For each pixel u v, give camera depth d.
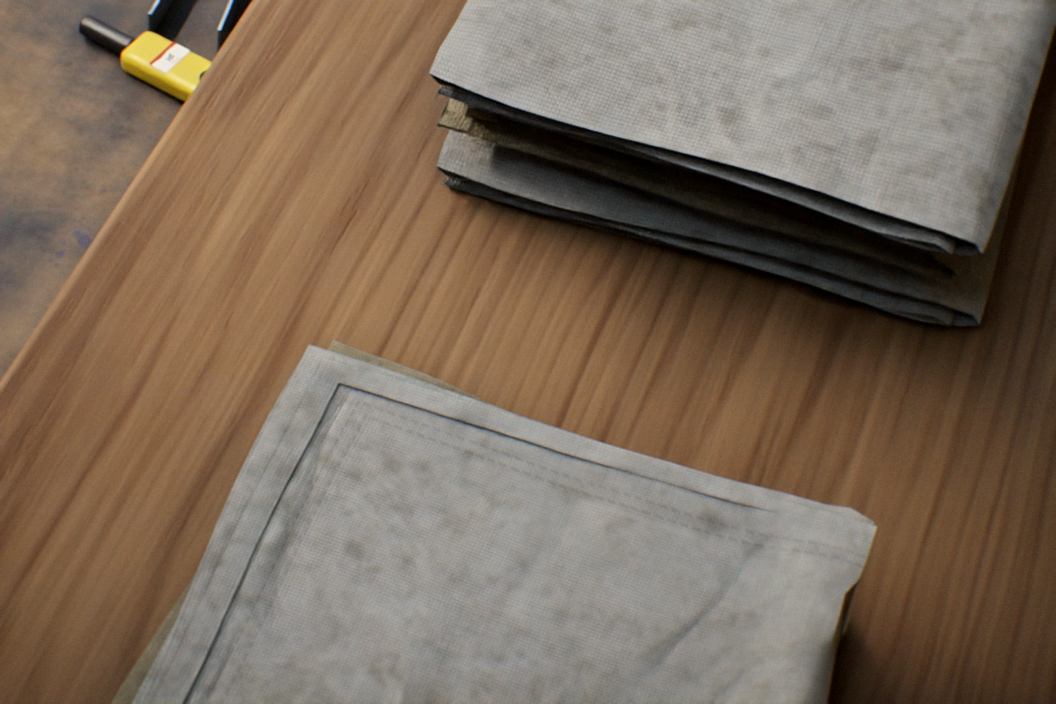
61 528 0.433
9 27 1.596
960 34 0.508
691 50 0.499
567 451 0.426
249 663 0.390
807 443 0.464
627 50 0.497
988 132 0.488
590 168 0.493
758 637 0.402
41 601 0.422
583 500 0.419
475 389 0.465
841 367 0.478
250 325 0.471
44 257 1.458
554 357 0.473
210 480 0.444
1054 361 0.485
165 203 0.491
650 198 0.498
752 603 0.407
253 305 0.475
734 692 0.394
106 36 1.579
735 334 0.482
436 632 0.398
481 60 0.488
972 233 0.468
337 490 0.416
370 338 0.472
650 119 0.482
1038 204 0.516
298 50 0.527
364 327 0.473
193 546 0.434
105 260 0.479
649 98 0.487
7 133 1.528
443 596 0.403
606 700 0.391
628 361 0.474
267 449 0.421
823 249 0.491
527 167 0.500
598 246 0.495
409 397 0.431
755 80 0.494
